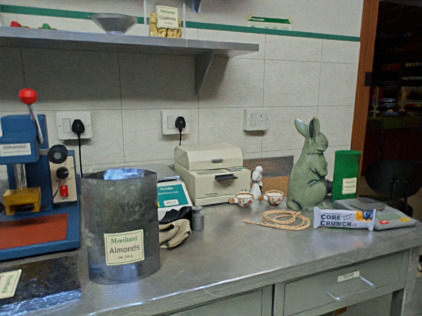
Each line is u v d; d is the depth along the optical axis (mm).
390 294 2046
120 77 1151
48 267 644
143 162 1245
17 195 747
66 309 550
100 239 603
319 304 796
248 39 1311
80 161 1107
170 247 768
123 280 621
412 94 7665
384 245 798
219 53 1150
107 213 593
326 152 1590
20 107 1051
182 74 1235
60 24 1048
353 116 1607
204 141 1326
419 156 5236
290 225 897
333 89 1529
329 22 1452
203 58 1157
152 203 631
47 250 721
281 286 735
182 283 626
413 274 920
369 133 4754
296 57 1415
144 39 936
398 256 880
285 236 829
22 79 1038
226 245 780
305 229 872
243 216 960
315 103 1504
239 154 1126
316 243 792
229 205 1051
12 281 596
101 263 612
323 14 1431
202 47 1007
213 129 1331
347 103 1579
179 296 599
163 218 880
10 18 994
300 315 778
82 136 1107
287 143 1488
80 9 1066
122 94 1165
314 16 1415
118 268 616
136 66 1164
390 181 2049
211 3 1229
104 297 582
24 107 1055
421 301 1979
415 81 7571
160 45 958
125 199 596
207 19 1236
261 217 953
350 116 1603
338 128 1589
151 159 1255
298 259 717
